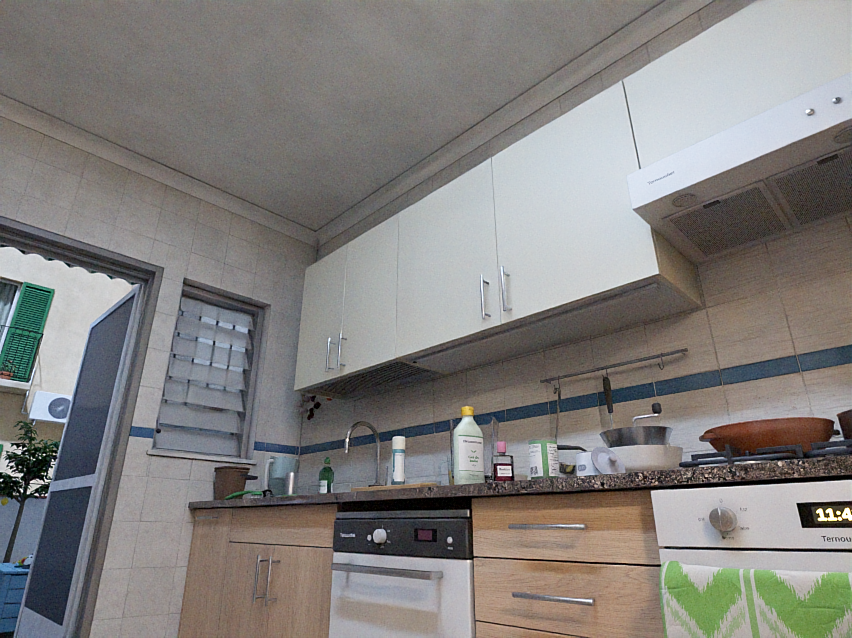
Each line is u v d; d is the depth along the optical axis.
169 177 2.978
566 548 1.156
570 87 2.307
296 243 3.523
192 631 2.294
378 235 2.509
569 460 1.842
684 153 1.331
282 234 3.461
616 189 1.605
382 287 2.369
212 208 3.143
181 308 2.944
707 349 1.605
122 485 2.416
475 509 1.364
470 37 2.148
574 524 1.115
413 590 1.426
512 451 2.026
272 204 3.281
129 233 2.751
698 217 1.421
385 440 2.585
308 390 2.744
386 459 2.542
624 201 1.573
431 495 1.434
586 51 2.204
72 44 2.174
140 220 2.812
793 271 1.489
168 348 2.737
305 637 1.722
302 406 3.120
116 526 2.354
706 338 1.616
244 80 2.361
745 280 1.577
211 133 2.684
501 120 2.560
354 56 2.239
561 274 1.670
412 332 2.131
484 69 2.301
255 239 3.301
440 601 1.350
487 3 2.005
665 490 1.000
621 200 1.581
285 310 3.318
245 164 2.916
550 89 2.372
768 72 1.356
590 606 1.083
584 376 1.888
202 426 2.852
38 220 2.461
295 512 1.957
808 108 1.142
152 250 2.815
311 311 2.785
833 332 1.381
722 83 1.442
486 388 2.206
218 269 3.064
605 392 1.740
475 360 2.188
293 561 1.884
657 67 1.613
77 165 2.654
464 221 2.081
